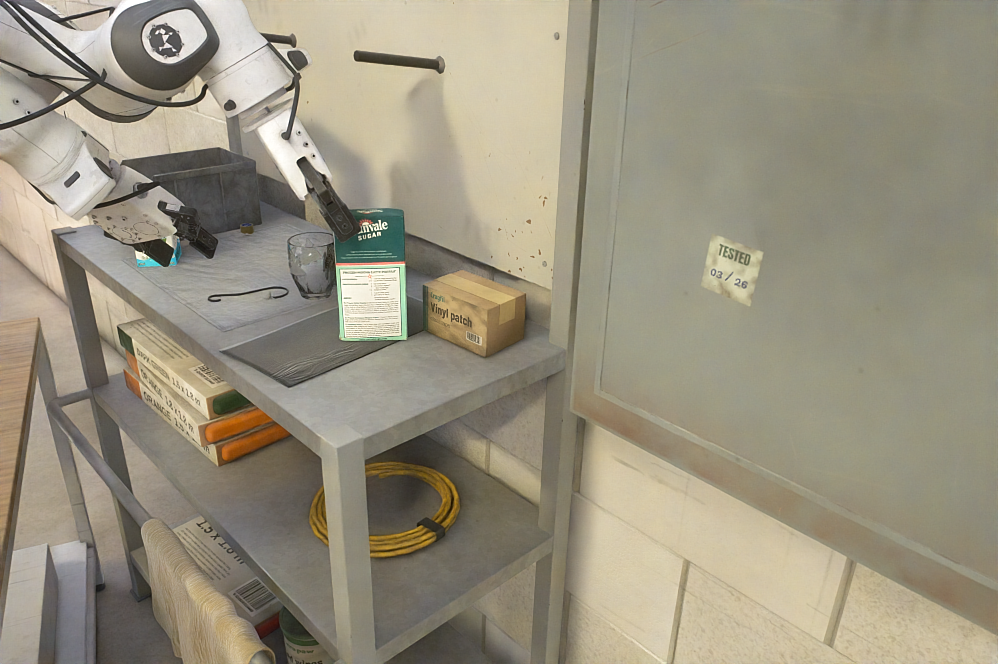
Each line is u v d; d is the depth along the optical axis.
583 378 0.842
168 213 1.004
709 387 0.723
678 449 0.772
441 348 1.056
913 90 0.529
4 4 0.718
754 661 1.045
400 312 1.047
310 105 1.379
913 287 0.565
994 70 0.492
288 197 1.623
